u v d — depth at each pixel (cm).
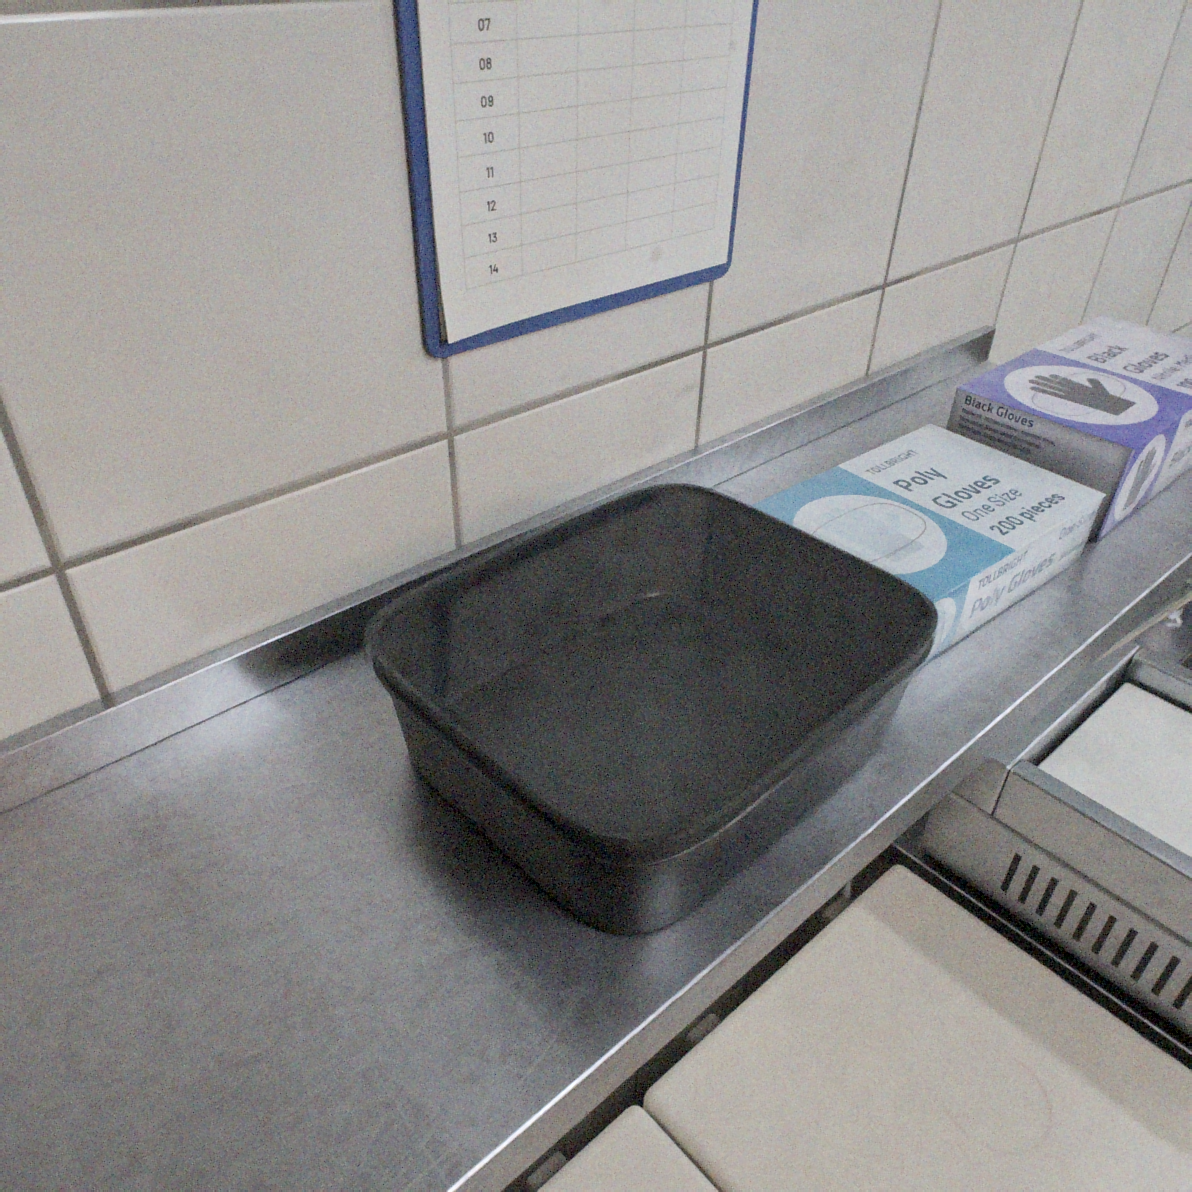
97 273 36.4
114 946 37.3
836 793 44.4
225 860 40.7
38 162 33.5
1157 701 121.3
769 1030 102.8
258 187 38.9
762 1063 99.8
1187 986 99.8
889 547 52.7
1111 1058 100.9
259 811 42.9
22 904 38.8
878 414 78.0
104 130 34.4
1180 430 64.2
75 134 33.9
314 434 45.8
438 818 42.8
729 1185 90.6
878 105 62.8
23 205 33.8
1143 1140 94.2
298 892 39.5
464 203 44.8
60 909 38.6
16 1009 35.1
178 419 41.0
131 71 34.1
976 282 82.5
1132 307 109.7
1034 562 55.4
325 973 36.5
